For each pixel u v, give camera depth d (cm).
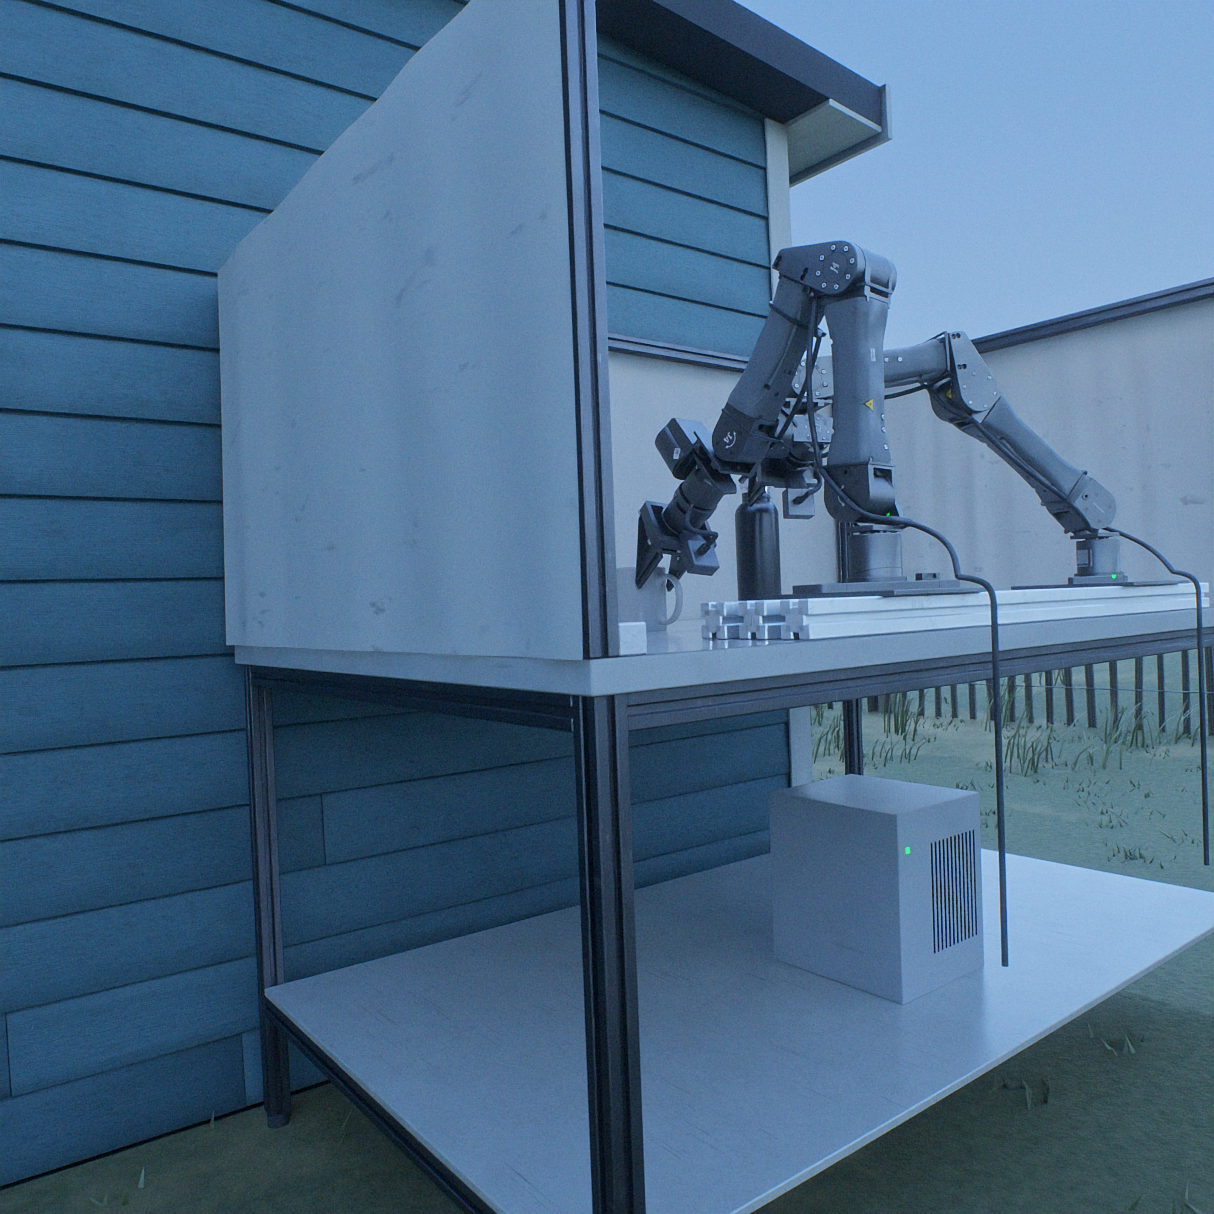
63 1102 140.4
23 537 139.1
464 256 88.4
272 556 134.3
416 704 103.2
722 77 221.7
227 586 150.9
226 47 157.7
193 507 154.0
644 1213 79.4
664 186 216.7
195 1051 152.2
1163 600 142.9
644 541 139.9
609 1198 78.1
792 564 233.9
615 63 209.4
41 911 139.1
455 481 90.7
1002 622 115.0
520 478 82.2
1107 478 192.2
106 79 146.6
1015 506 207.8
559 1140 103.9
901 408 230.8
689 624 172.5
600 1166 79.3
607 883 77.8
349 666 115.0
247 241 138.1
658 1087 114.7
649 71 214.1
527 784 191.1
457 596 91.1
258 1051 158.1
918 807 138.8
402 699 105.9
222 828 155.6
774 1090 112.8
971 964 145.3
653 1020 133.4
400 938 174.0
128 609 147.7
